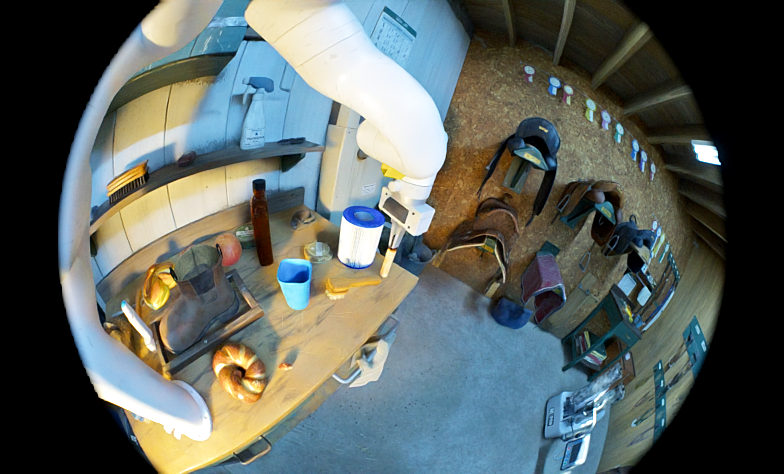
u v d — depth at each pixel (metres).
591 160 0.872
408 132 0.172
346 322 0.374
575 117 0.812
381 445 0.588
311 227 0.610
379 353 0.441
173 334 0.139
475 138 1.384
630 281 0.798
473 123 1.337
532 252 1.450
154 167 0.164
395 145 0.182
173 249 0.292
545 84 0.833
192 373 0.136
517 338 1.428
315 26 0.074
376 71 0.132
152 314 0.145
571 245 1.211
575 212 1.099
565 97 0.760
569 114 0.836
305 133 0.568
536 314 1.195
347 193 0.798
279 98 0.403
